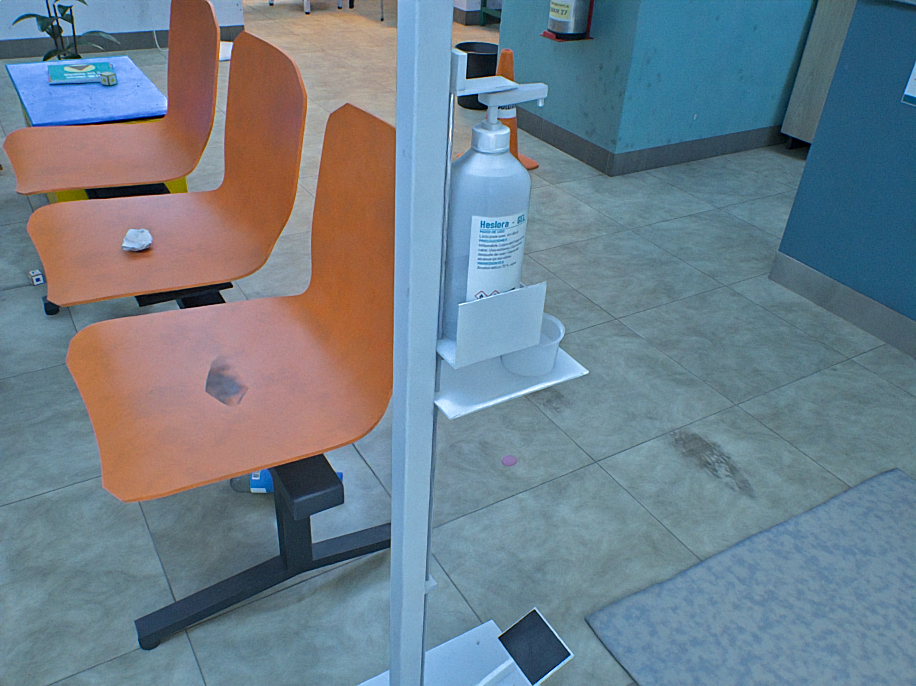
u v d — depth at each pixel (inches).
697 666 52.63
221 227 66.70
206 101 75.25
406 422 30.51
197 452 42.04
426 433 31.38
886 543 62.91
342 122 50.19
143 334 50.89
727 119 135.65
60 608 54.00
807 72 136.35
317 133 137.98
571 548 61.00
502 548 60.62
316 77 167.60
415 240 26.18
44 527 59.93
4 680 49.37
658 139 129.22
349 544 57.15
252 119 65.27
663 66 121.63
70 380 75.32
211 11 71.59
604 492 66.40
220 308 54.40
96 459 66.46
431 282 27.48
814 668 53.00
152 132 84.09
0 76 156.04
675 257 104.56
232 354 50.91
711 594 57.58
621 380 80.23
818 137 90.17
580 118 130.74
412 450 31.45
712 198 122.59
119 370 47.94
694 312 92.60
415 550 34.96
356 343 50.94
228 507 62.68
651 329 88.87
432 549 60.16
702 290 97.28
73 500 62.41
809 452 72.26
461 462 68.58
